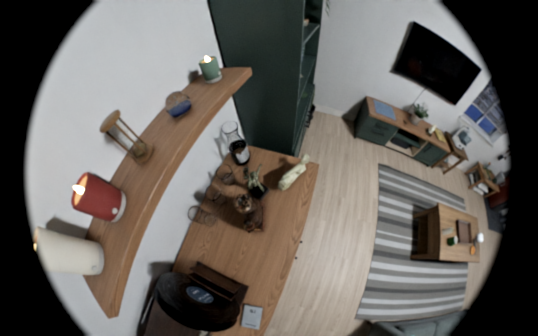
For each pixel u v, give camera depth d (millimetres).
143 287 371
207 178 725
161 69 299
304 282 1124
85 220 184
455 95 749
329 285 1080
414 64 866
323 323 892
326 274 1137
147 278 398
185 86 412
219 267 545
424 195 1344
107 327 153
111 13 89
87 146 177
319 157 1750
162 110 356
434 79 827
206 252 578
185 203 597
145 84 275
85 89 132
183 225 609
